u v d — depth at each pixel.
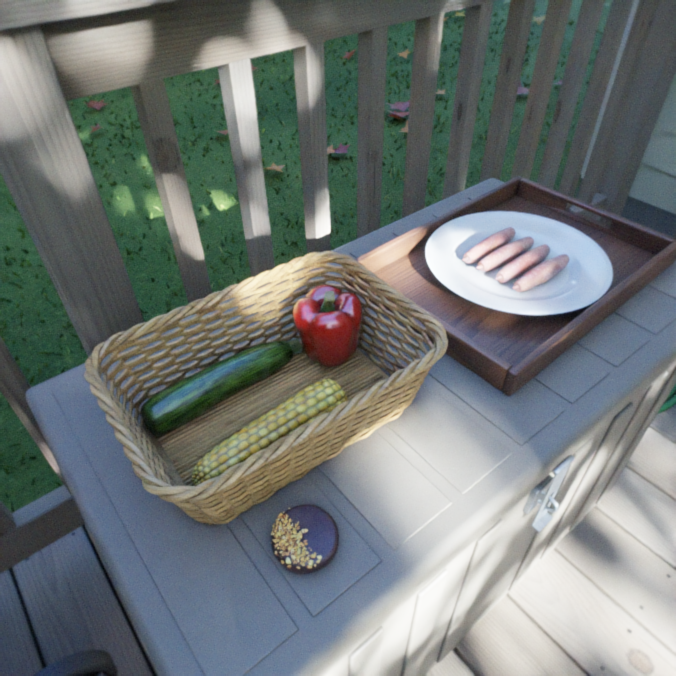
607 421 0.653
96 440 0.603
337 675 0.538
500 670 0.915
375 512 0.531
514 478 0.559
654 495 1.151
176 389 0.591
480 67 1.046
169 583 0.484
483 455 0.578
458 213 0.888
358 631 0.461
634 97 1.552
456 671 0.915
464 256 0.806
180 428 0.609
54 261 0.698
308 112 0.856
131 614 0.472
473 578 0.688
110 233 0.725
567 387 0.647
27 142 0.606
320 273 0.689
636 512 1.123
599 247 0.812
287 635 0.450
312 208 0.977
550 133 1.386
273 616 0.462
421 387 0.651
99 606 1.005
